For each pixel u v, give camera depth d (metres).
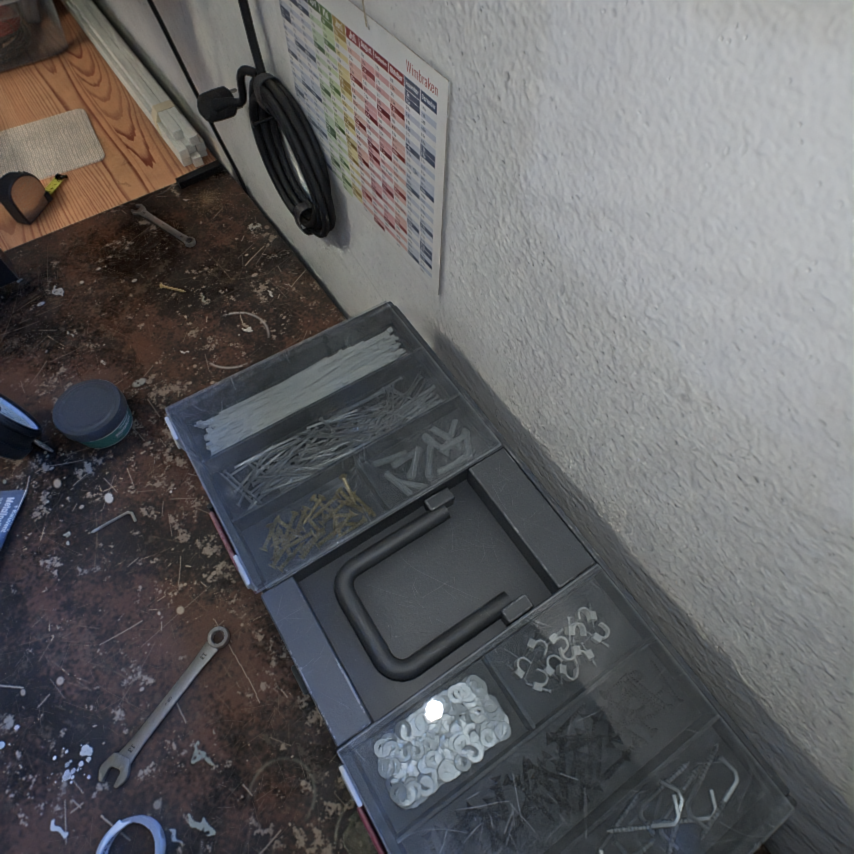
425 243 0.496
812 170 0.206
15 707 0.570
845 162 0.196
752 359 0.272
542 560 0.422
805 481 0.282
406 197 0.482
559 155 0.311
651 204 0.275
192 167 1.022
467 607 0.429
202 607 0.621
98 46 1.175
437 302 0.548
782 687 0.388
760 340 0.262
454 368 0.597
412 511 0.463
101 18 1.181
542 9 0.270
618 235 0.304
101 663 0.592
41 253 0.880
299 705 0.575
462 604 0.430
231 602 0.624
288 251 0.886
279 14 0.509
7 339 0.798
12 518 0.660
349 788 0.348
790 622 0.346
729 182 0.236
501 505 0.443
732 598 0.385
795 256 0.228
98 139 1.060
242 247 0.890
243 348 0.794
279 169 0.703
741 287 0.257
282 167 0.711
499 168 0.361
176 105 1.125
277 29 0.537
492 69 0.320
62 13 1.288
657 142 0.255
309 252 0.846
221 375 0.771
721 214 0.246
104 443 0.700
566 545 0.428
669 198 0.265
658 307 0.306
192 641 0.604
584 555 0.424
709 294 0.274
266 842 0.518
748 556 0.348
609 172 0.287
